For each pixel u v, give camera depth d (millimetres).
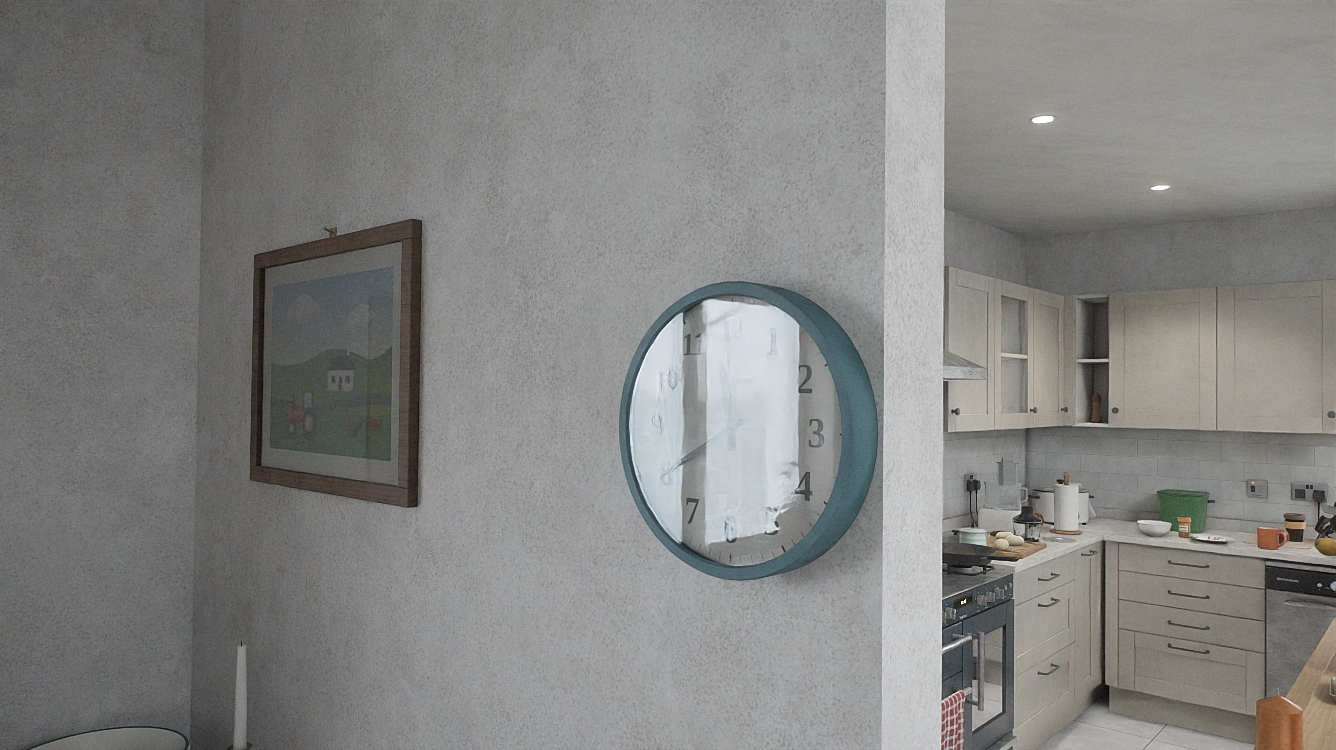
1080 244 5153
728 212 912
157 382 1806
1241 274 4613
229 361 1753
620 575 1007
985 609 3374
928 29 858
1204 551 4177
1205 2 2147
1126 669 4393
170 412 1824
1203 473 4704
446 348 1249
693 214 944
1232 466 4616
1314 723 1875
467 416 1212
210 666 1785
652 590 973
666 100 974
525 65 1142
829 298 829
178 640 1833
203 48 1874
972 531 3756
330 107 1494
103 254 1735
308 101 1548
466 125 1227
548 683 1086
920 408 842
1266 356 4261
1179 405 4506
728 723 898
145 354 1790
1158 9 2189
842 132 823
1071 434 5158
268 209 1648
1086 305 4992
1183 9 2187
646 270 989
